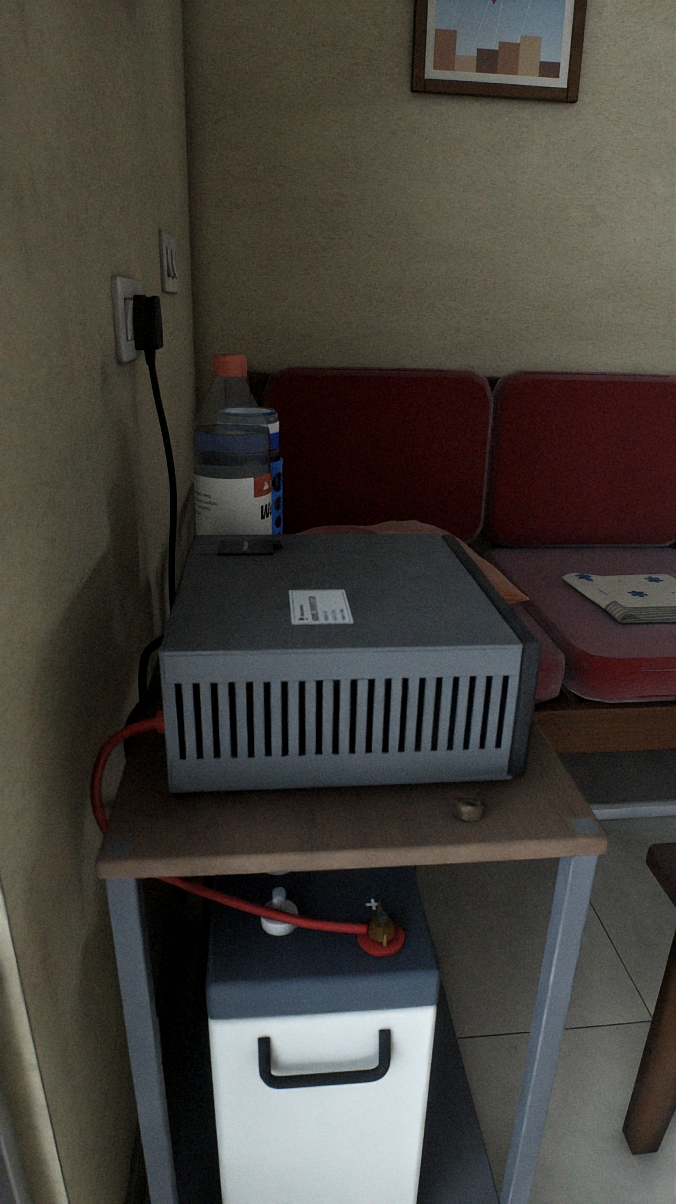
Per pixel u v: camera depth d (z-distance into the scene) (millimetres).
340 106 1553
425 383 1622
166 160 1226
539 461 1697
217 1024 602
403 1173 695
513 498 1726
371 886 693
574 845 517
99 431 723
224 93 1524
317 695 567
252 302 1677
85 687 655
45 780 532
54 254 569
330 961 611
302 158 1582
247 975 596
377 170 1604
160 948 1048
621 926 1229
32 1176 537
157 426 1110
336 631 540
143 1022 545
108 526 760
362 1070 623
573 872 531
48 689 544
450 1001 1089
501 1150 887
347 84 1539
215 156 1565
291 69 1520
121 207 838
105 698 734
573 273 1720
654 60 1573
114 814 530
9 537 466
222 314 1681
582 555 1744
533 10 1512
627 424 1686
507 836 518
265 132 1558
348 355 1739
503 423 1670
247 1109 641
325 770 548
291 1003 599
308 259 1656
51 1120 521
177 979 1114
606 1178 856
